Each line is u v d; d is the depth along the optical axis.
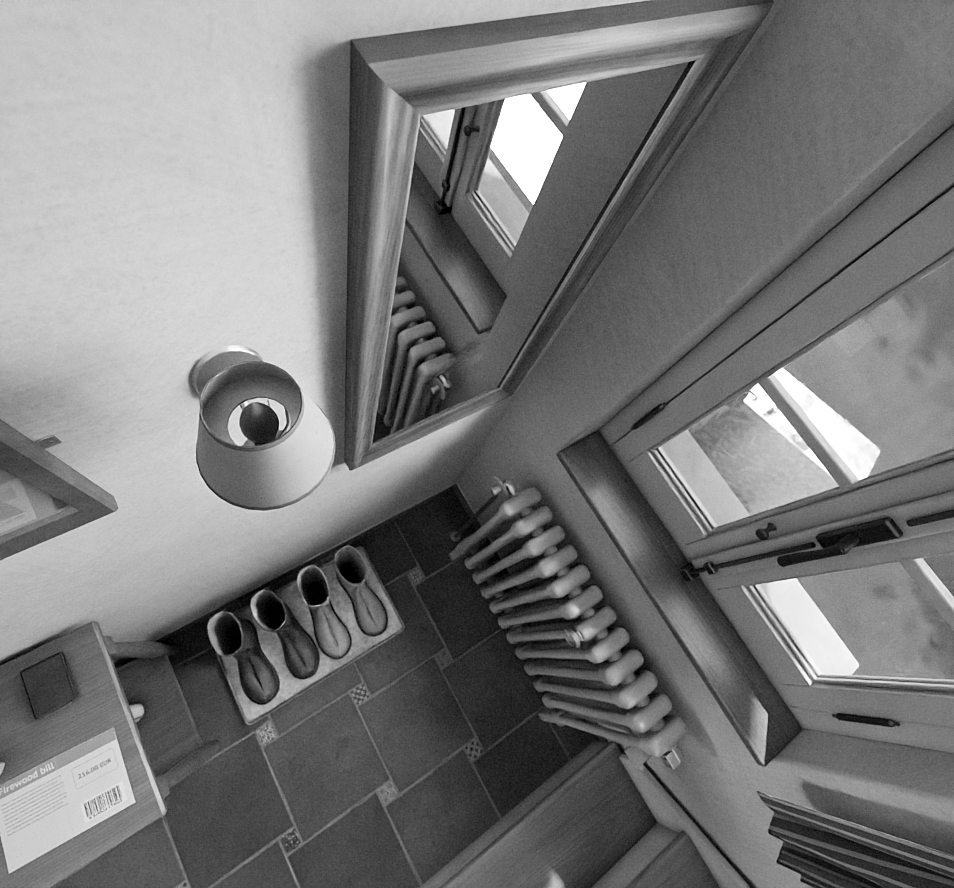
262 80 0.342
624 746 1.779
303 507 1.270
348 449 1.016
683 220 0.766
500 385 1.198
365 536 2.052
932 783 0.833
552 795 1.679
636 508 1.260
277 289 0.528
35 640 1.079
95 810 0.995
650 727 1.263
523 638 1.734
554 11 0.414
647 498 1.274
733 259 0.725
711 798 1.411
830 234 0.700
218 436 0.472
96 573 0.936
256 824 1.635
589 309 1.019
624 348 0.981
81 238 0.371
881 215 0.644
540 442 1.404
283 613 1.847
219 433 0.473
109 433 0.591
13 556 0.721
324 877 1.621
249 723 1.719
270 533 1.317
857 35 0.518
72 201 0.345
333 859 1.643
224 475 0.471
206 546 1.135
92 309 0.430
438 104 0.413
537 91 0.458
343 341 0.686
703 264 0.768
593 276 0.954
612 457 1.301
